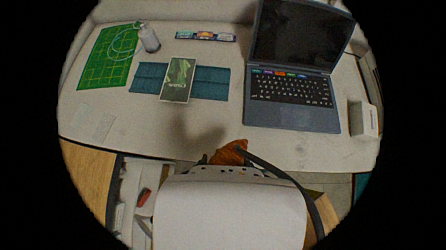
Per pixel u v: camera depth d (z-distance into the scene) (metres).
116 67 0.530
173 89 0.478
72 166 0.394
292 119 0.440
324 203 0.376
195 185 0.057
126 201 0.604
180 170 1.232
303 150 0.424
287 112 0.448
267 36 0.434
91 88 0.497
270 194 0.054
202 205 0.052
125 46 0.570
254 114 0.446
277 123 0.436
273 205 0.051
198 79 0.507
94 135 0.435
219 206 0.051
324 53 0.446
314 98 0.467
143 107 0.472
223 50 0.560
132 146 0.425
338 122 0.437
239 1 0.525
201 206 0.051
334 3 0.420
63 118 0.455
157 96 0.487
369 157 0.409
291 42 0.437
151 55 0.552
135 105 0.475
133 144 0.428
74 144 0.422
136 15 0.611
